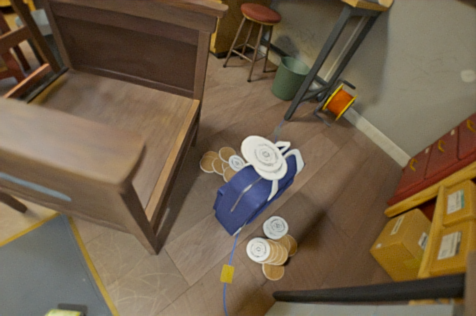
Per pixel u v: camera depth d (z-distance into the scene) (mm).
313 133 1404
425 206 983
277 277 794
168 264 747
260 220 938
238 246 846
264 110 1433
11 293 559
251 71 1544
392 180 1307
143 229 447
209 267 773
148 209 533
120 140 217
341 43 1390
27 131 197
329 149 1341
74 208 461
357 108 1520
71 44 718
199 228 856
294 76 1369
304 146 1302
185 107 799
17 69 823
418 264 753
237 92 1491
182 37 642
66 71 784
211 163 1048
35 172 292
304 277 821
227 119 1294
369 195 1177
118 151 209
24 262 623
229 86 1516
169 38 658
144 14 589
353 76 1435
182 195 928
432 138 1200
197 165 1042
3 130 190
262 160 520
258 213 702
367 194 1178
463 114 1014
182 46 676
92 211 443
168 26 618
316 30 1479
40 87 690
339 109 1401
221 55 1741
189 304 683
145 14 589
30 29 604
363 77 1385
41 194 429
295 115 1481
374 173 1305
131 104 748
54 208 496
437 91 1074
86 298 617
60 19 638
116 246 741
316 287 805
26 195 473
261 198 578
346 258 908
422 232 848
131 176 209
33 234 684
